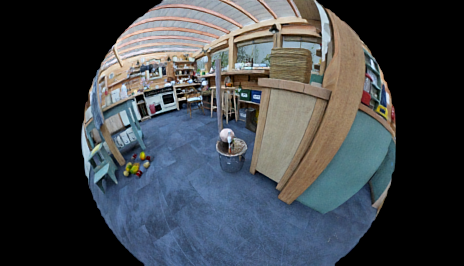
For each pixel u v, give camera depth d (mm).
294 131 518
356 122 260
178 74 2878
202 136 1579
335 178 414
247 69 1671
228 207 670
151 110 2240
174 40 1558
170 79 2699
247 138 1582
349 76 178
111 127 1321
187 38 1595
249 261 324
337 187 412
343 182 376
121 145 841
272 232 497
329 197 469
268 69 1639
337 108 267
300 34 917
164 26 808
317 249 288
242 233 501
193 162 1066
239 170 992
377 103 460
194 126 1909
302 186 523
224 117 2267
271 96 523
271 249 388
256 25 1211
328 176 447
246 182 886
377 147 179
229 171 949
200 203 674
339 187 401
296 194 580
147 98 2048
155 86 2440
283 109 510
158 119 2303
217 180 888
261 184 868
